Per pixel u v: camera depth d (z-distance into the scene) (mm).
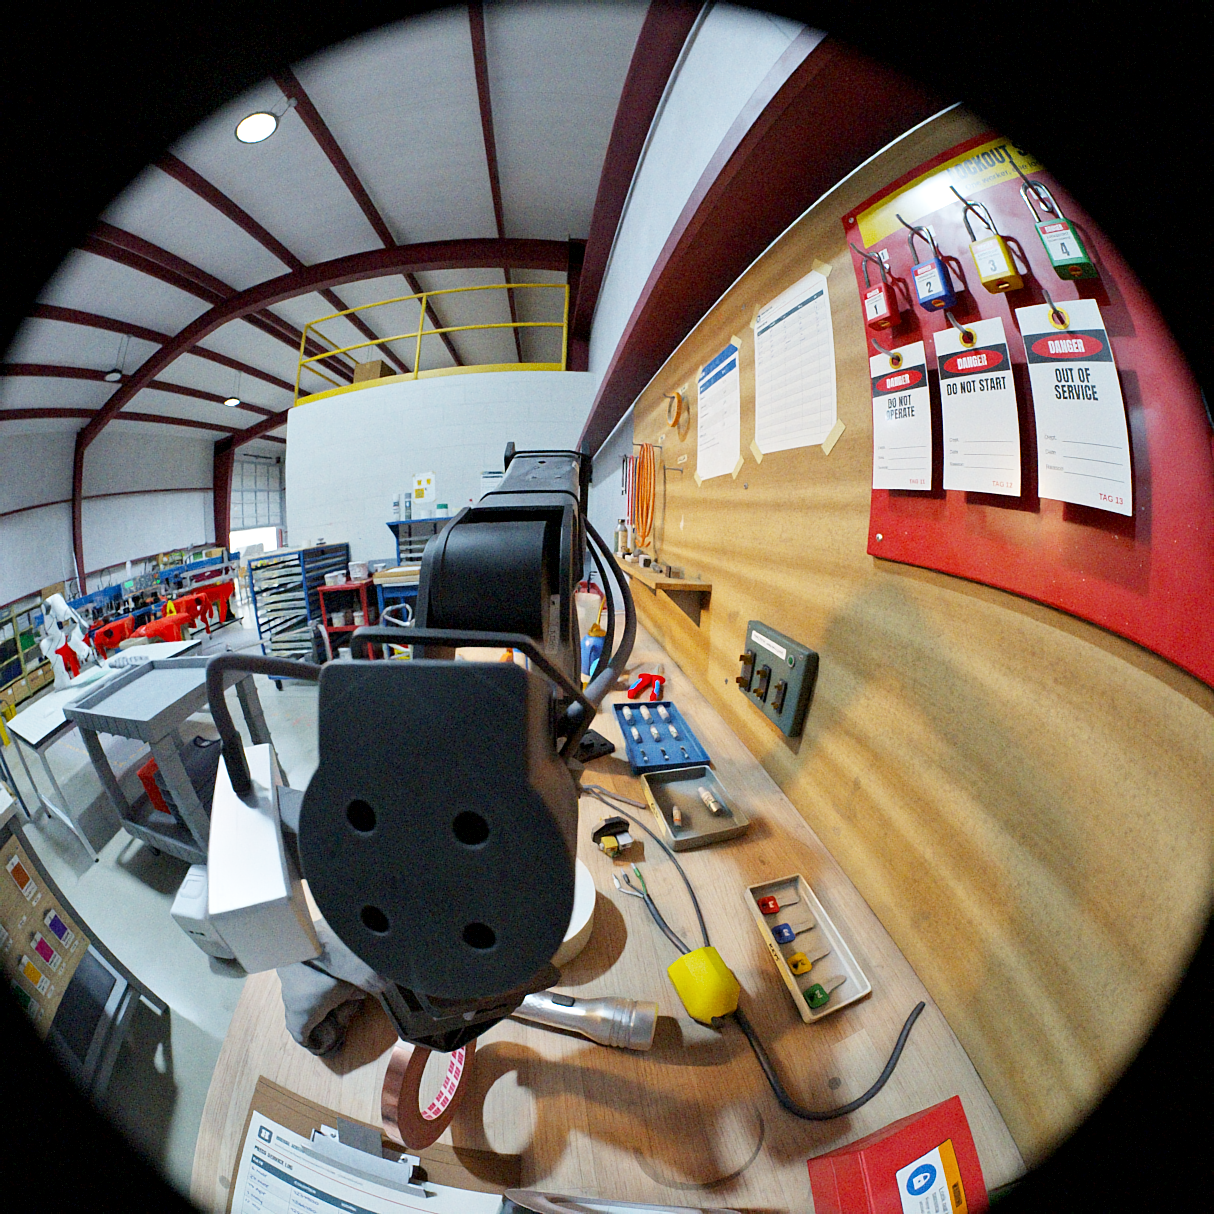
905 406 220
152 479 4457
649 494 1061
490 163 1325
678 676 967
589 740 642
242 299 2116
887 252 154
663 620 1152
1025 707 164
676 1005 247
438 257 2665
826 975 246
